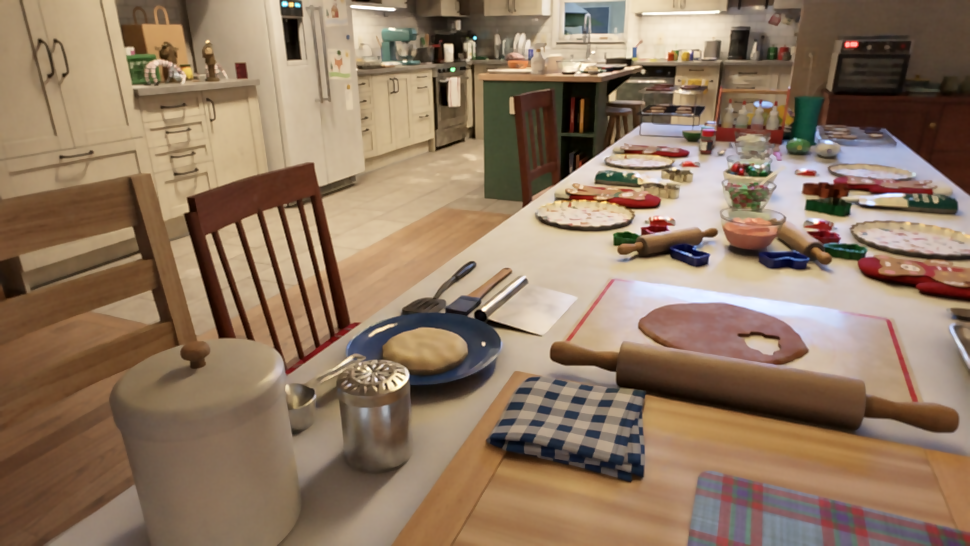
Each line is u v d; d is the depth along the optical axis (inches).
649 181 66.32
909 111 128.74
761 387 25.64
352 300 114.38
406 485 22.53
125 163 133.69
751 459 22.62
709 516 19.87
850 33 143.56
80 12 120.73
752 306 37.01
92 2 122.61
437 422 26.21
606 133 207.83
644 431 24.29
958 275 39.73
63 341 99.80
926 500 20.54
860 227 51.61
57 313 35.40
